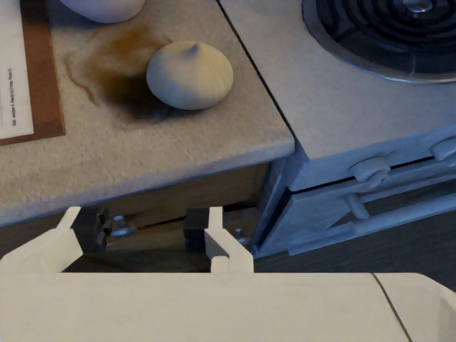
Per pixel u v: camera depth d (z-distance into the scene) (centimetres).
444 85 37.8
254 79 37.7
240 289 11.1
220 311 10.5
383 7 47.1
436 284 11.3
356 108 36.4
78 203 33.0
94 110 35.8
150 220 50.5
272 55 39.2
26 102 35.6
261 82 37.6
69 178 32.5
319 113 36.0
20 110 35.1
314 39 40.2
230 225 57.3
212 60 31.0
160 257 74.4
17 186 32.1
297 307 10.6
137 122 35.3
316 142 34.6
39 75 37.2
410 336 9.8
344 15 45.7
